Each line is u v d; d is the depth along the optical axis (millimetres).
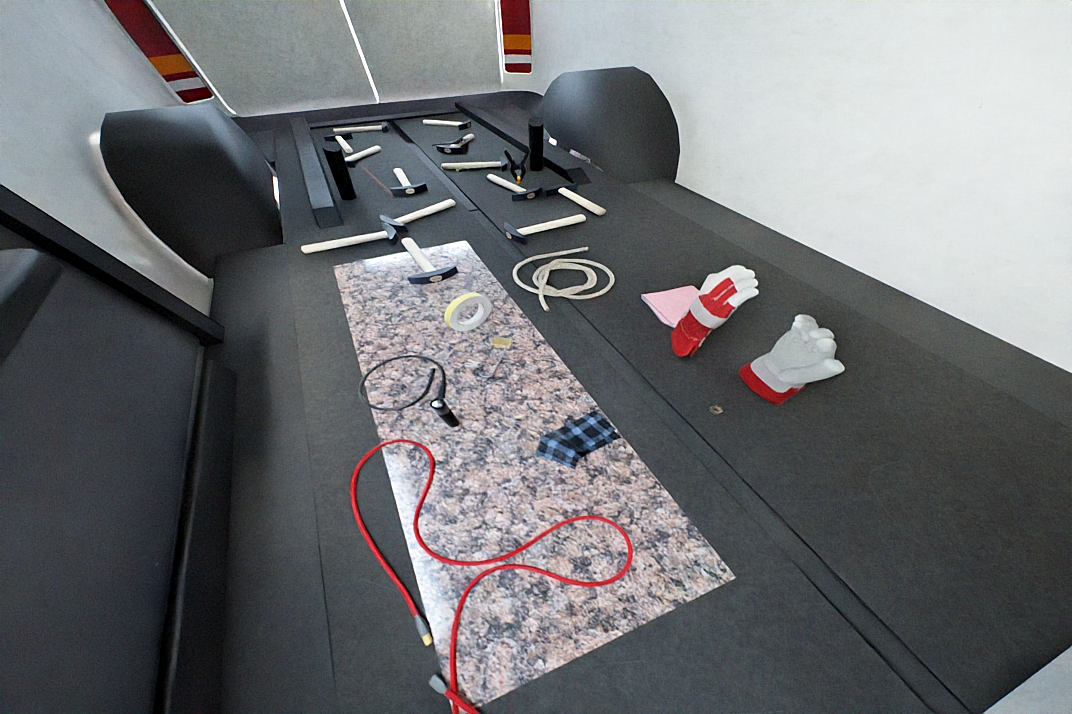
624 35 1415
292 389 709
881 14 794
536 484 561
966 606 447
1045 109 674
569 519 519
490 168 1491
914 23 759
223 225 1072
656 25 1277
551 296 902
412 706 393
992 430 616
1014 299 806
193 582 440
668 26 1241
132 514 457
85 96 1031
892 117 861
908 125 843
